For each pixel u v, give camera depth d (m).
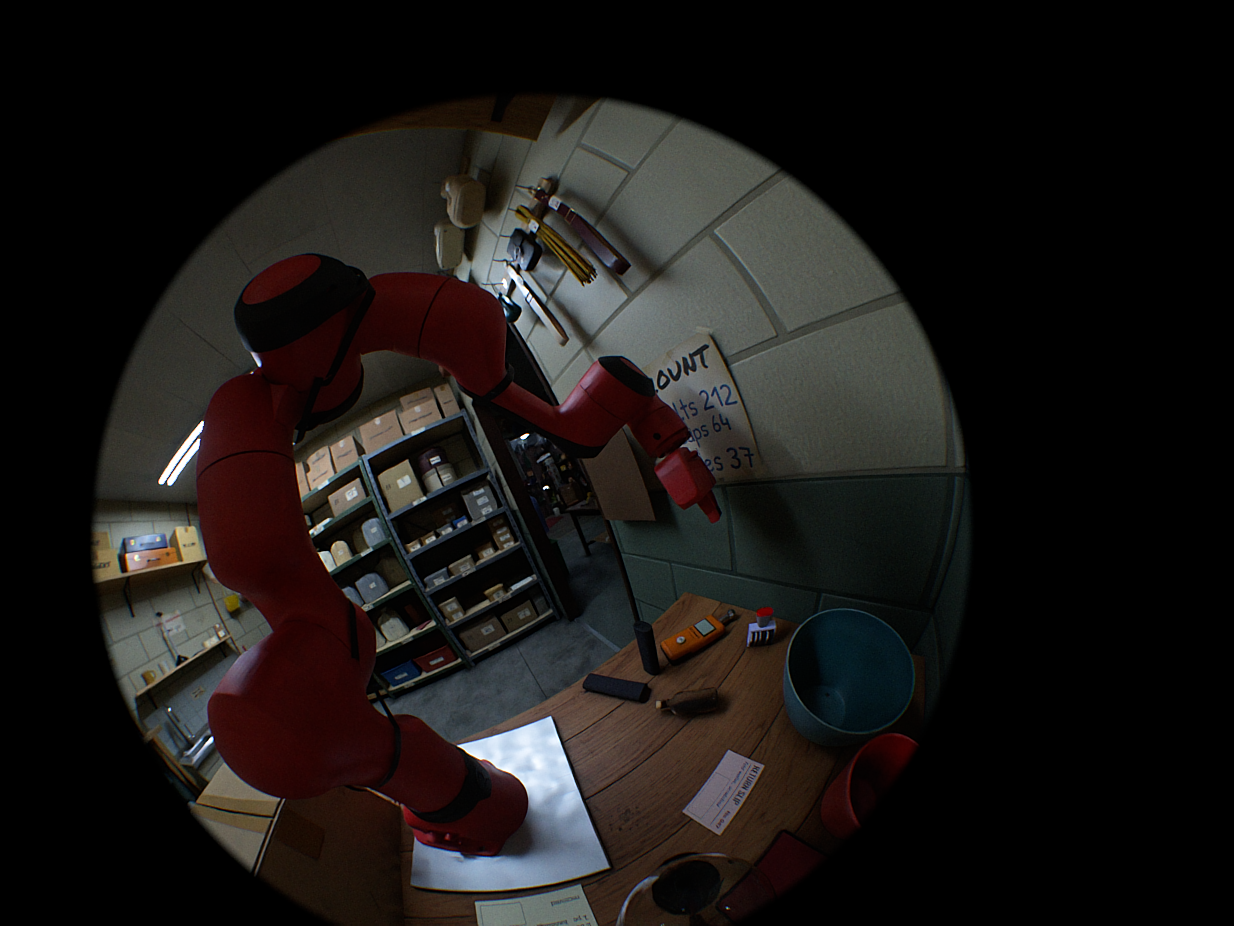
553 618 2.231
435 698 1.587
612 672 0.407
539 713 0.375
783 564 0.276
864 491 0.091
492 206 0.253
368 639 0.193
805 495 0.200
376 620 1.853
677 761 0.171
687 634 0.366
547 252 0.327
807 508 0.202
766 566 0.318
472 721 1.248
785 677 0.121
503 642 1.999
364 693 0.130
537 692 1.367
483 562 1.910
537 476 8.255
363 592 1.642
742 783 0.085
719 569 0.453
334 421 1.689
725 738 0.159
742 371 0.214
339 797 0.103
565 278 0.367
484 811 0.138
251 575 0.082
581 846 0.097
